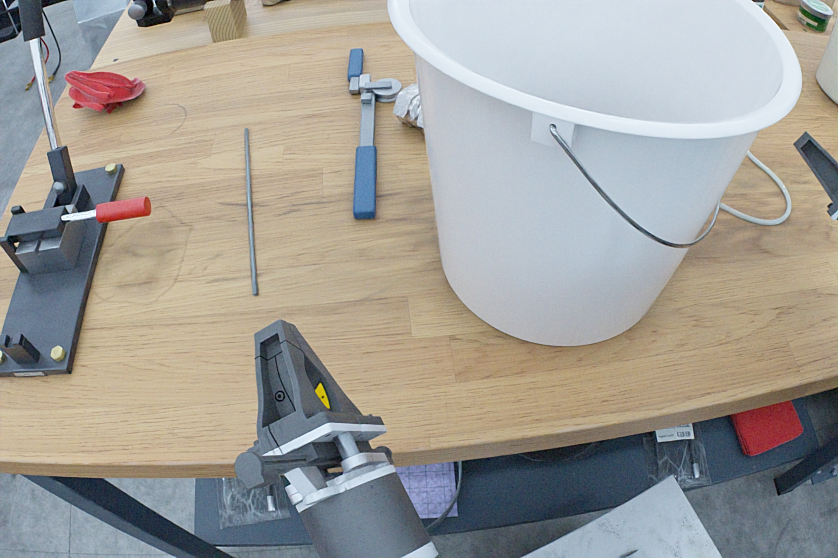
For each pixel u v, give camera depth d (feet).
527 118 0.968
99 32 6.611
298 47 2.586
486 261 1.411
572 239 1.187
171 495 4.242
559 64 1.685
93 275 1.816
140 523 2.514
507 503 3.605
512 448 1.516
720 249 1.795
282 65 2.498
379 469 0.930
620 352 1.590
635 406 1.489
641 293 1.407
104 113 2.391
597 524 2.594
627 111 1.708
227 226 1.924
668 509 2.603
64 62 8.458
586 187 1.046
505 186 1.146
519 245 1.275
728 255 1.779
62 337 1.632
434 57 0.977
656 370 1.549
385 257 1.819
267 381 0.996
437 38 1.418
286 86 2.393
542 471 3.722
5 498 4.134
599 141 0.942
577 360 1.583
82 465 1.434
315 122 2.230
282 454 0.872
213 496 3.673
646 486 3.599
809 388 1.530
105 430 1.489
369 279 1.772
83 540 3.968
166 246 1.884
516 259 1.324
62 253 1.724
